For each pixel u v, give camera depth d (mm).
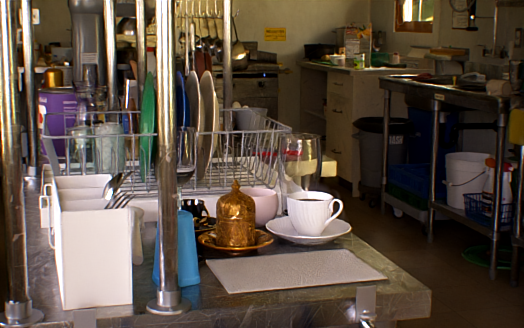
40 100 2148
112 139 1922
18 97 956
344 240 1374
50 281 1150
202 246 1332
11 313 988
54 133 2133
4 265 4104
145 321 1027
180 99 1712
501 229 3910
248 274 1170
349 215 5202
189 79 1713
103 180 1261
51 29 6288
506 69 4531
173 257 1031
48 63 5944
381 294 1108
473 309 3533
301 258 1251
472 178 4258
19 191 970
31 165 1884
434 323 3367
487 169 4169
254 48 6626
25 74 1850
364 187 5429
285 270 1193
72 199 1174
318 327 1091
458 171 4286
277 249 1318
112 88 1901
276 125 6104
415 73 5707
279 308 1072
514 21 4769
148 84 1679
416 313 1127
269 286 1125
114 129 1918
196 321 1045
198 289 1121
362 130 5384
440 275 3998
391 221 5056
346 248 1327
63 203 1092
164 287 1037
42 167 2000
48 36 6291
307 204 1345
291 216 1371
